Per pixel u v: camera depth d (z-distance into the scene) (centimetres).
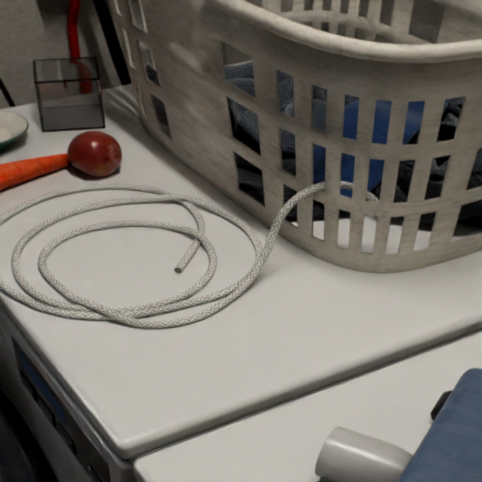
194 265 94.7
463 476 64.7
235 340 84.7
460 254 96.1
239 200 103.7
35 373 88.5
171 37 97.8
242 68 119.1
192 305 88.6
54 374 84.5
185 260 94.2
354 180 85.1
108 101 127.6
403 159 82.2
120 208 104.0
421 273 93.9
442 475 64.7
